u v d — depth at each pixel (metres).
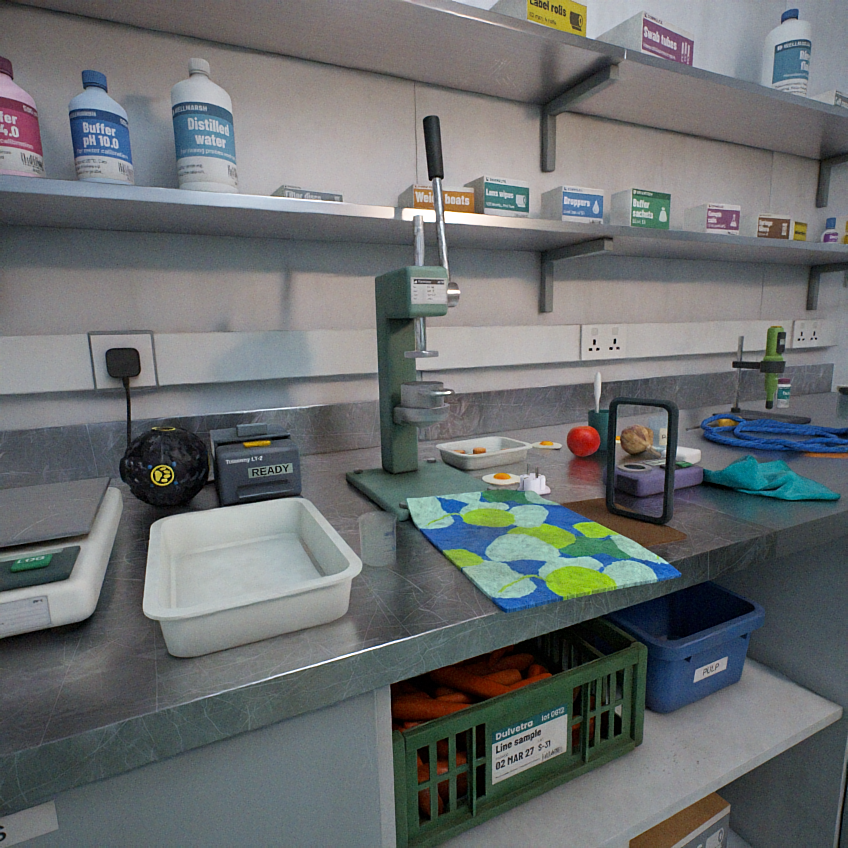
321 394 1.075
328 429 1.076
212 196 0.730
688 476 0.782
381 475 0.848
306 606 0.428
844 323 1.837
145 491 0.731
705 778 0.730
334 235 0.971
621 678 0.791
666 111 1.243
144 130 0.882
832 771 0.883
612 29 1.111
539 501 0.725
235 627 0.406
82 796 0.352
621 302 1.385
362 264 1.073
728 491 0.768
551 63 1.004
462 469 0.926
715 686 0.889
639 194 1.163
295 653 0.404
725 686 0.903
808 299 1.716
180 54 0.888
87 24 0.830
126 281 0.901
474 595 0.485
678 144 1.392
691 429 1.183
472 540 0.600
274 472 0.736
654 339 1.392
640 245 1.181
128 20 0.836
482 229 0.948
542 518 0.656
